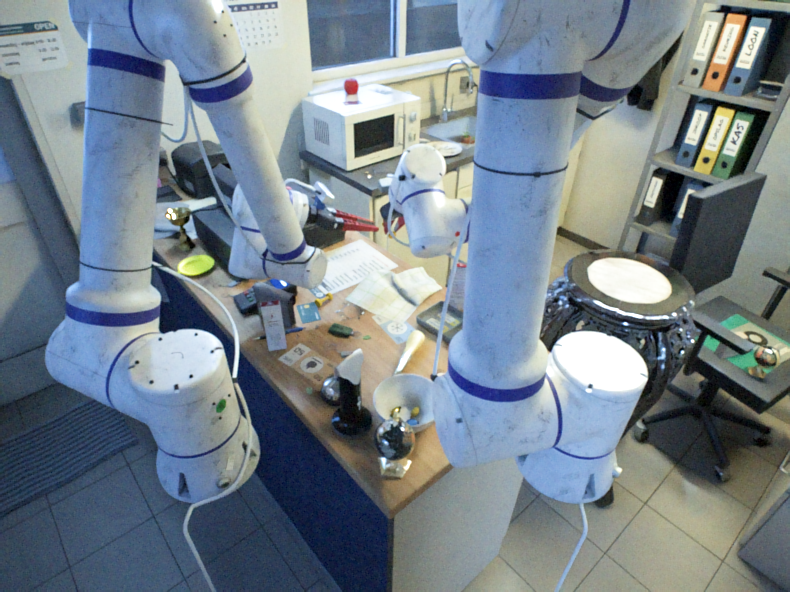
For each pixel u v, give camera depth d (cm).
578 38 51.9
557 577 172.8
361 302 141.8
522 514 191.6
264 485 185.1
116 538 181.9
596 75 61.7
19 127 185.8
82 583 168.9
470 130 306.4
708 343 194.0
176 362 82.6
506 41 50.7
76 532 183.4
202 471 90.0
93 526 185.4
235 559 176.6
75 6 76.4
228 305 141.4
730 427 226.2
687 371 188.5
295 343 128.8
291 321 132.2
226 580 170.7
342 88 249.9
